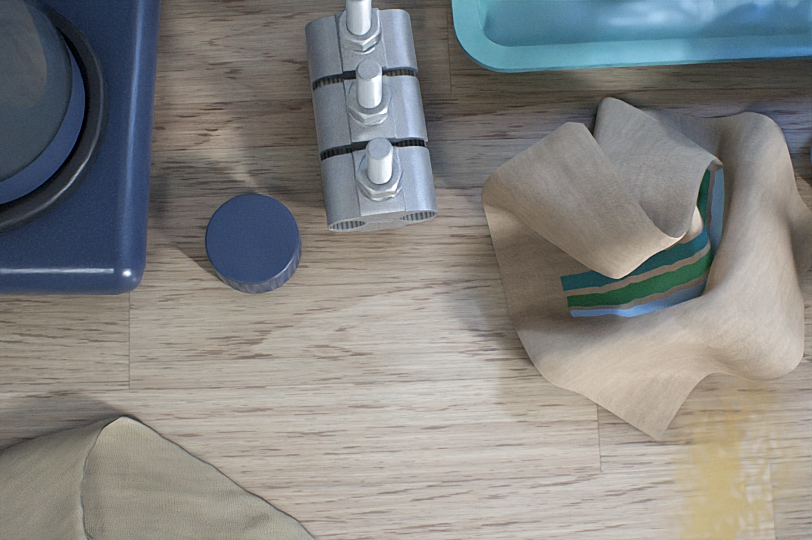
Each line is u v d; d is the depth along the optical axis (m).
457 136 0.539
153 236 0.526
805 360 0.518
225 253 0.506
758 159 0.504
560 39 0.544
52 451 0.489
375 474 0.504
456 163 0.536
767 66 0.549
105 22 0.517
